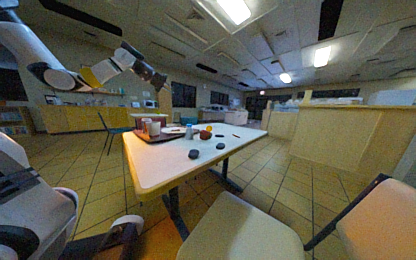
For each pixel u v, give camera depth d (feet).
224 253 1.125
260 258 1.094
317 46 9.092
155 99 15.336
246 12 6.024
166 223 2.589
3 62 7.264
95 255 1.562
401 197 0.642
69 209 1.076
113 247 1.665
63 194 1.074
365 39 7.662
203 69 15.465
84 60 10.035
